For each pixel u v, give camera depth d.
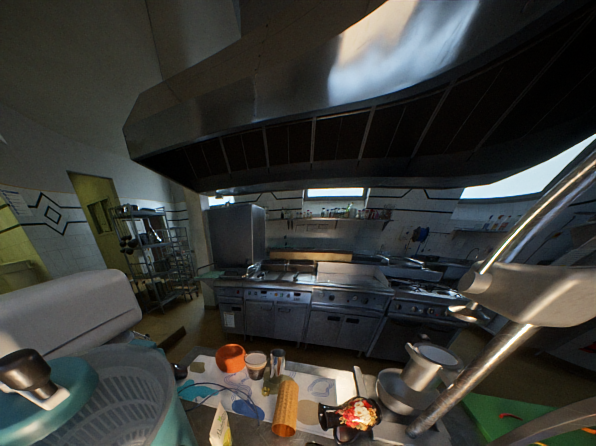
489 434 0.412
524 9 0.636
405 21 0.676
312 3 0.805
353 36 0.715
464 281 0.272
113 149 2.831
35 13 1.312
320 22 0.769
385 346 1.878
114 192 3.285
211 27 1.321
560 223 2.733
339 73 0.774
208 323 3.170
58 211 2.490
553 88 1.015
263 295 2.001
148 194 3.972
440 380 0.388
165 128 1.126
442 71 0.704
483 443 0.408
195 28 1.323
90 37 1.373
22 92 1.748
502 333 0.233
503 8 0.640
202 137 1.129
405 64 0.716
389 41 0.701
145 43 1.393
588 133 1.103
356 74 0.762
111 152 2.918
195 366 0.733
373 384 0.608
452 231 3.281
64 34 1.373
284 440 0.464
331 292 1.783
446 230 3.311
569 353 1.827
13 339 0.373
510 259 0.241
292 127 1.373
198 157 1.765
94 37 1.372
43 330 0.430
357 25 0.702
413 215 3.377
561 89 1.018
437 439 0.417
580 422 0.241
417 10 0.664
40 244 2.398
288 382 0.545
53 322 0.449
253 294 2.033
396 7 0.670
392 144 1.309
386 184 1.807
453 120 1.119
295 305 1.902
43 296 0.422
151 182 3.946
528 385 1.655
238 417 0.528
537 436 0.279
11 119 1.906
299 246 4.587
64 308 0.469
